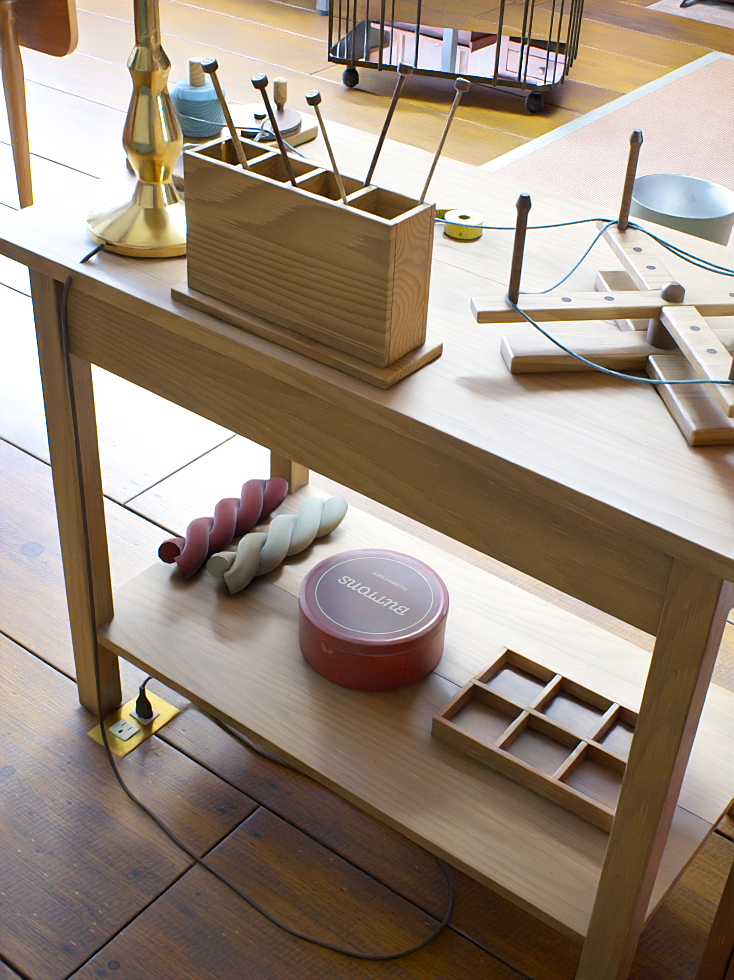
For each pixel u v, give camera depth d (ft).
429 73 12.576
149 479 7.432
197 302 4.114
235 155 4.047
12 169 11.049
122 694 6.031
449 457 3.859
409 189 5.001
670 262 4.570
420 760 5.072
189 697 5.349
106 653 5.740
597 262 4.543
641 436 3.635
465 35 13.554
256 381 4.245
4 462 7.508
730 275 4.155
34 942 4.929
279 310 3.956
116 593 5.806
